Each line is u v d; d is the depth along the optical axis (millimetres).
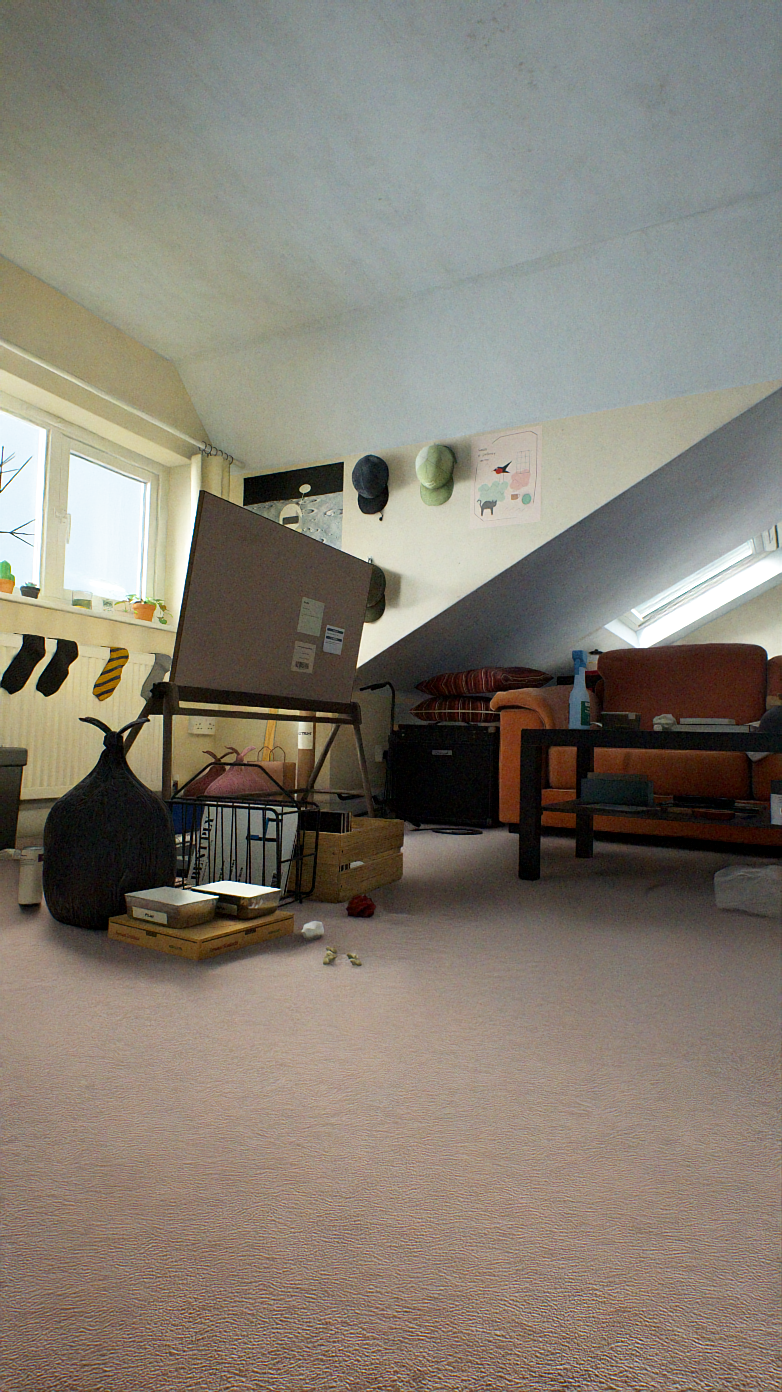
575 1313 561
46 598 3181
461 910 1847
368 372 3298
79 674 3019
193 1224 648
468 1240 636
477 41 1932
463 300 2967
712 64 1985
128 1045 1008
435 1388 494
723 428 2860
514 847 2970
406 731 3775
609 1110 865
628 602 4486
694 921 1810
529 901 1972
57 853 1599
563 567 3472
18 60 2032
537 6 1841
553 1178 728
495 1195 699
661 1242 642
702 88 2055
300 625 2844
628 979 1348
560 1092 905
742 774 2920
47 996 1187
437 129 2204
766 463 3388
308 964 1379
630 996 1258
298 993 1223
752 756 2890
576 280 2786
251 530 2524
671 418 2926
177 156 2336
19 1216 656
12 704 2768
